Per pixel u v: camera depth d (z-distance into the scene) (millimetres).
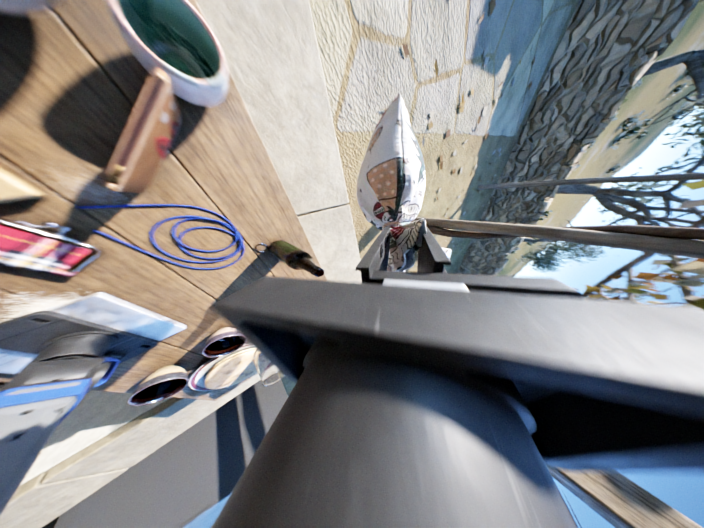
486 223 1127
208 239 324
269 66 356
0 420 148
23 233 198
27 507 496
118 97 199
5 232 191
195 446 960
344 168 1188
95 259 250
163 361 388
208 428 1065
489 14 1293
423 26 1036
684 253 665
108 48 182
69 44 170
